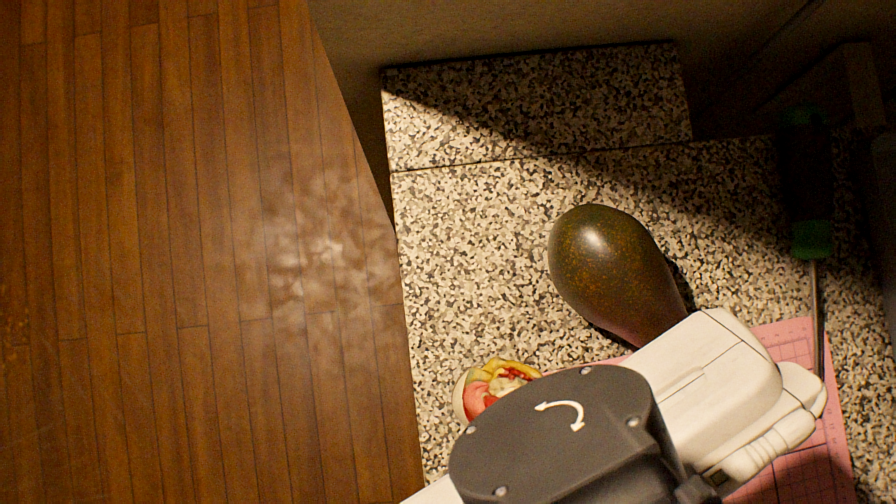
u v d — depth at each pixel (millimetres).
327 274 1456
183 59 1496
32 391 1430
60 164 1475
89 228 1462
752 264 536
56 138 1480
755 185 541
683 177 541
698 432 293
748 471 279
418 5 458
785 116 523
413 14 470
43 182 1471
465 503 214
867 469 521
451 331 530
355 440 1426
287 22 1505
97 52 1498
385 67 554
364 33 489
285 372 1438
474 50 541
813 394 290
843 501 516
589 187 540
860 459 522
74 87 1490
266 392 1434
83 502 1410
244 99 1489
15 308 1446
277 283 1454
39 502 1409
